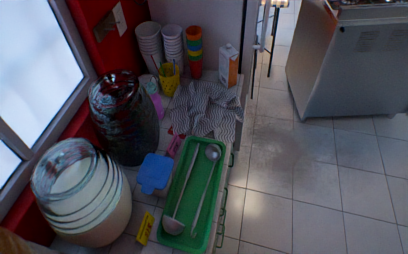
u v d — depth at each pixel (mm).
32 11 750
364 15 1405
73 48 924
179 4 1171
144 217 839
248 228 1657
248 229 1653
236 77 1242
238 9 1113
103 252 832
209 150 1025
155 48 1204
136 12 1212
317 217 1676
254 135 2104
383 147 1970
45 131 861
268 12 1123
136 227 875
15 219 727
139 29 1221
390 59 1653
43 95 834
